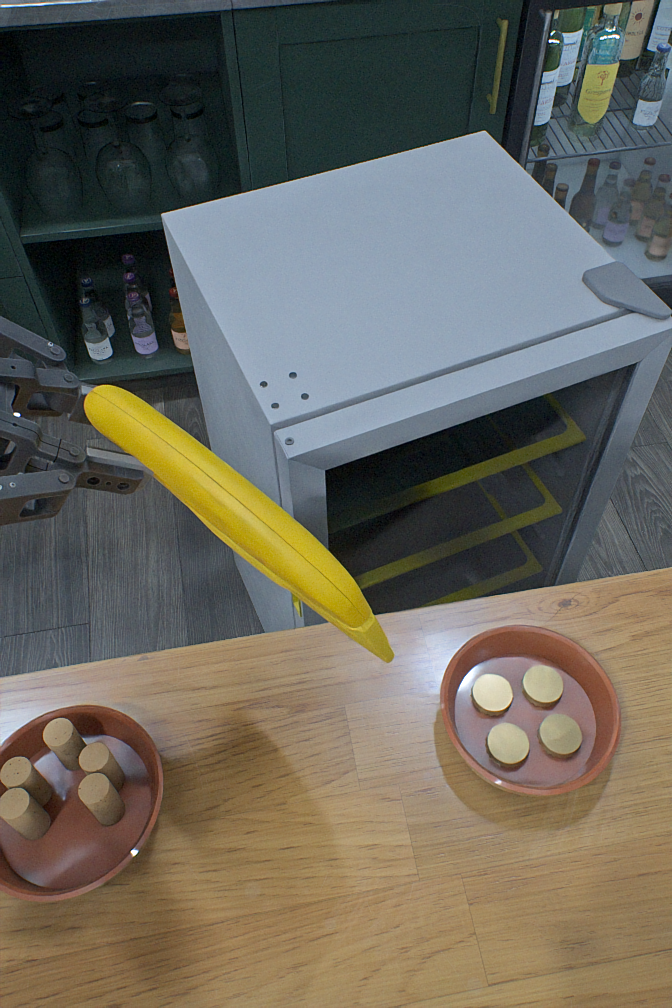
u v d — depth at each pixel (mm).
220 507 368
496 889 515
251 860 526
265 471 999
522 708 577
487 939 499
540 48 1478
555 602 634
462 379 909
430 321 965
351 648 612
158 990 485
